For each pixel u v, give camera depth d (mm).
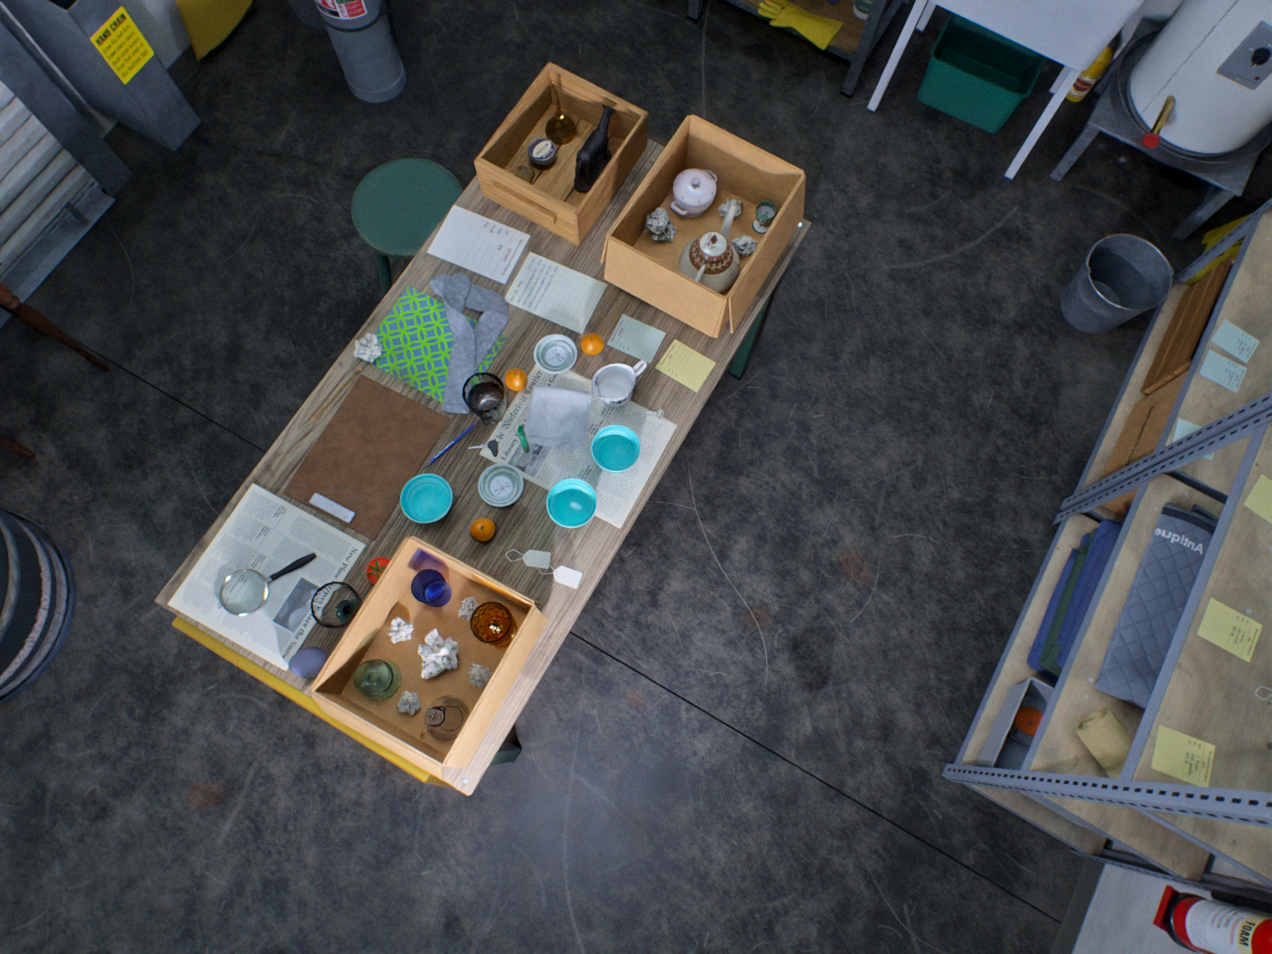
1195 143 2801
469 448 1892
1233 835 1635
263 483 1853
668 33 3295
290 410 2803
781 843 2495
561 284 2017
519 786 2509
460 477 1875
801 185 1912
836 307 2995
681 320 1945
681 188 2003
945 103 3200
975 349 2971
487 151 1969
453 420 1911
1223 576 1778
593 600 2671
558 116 2064
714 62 3266
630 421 1928
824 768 2559
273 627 1757
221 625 1753
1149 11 3017
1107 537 2482
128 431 2760
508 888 2431
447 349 1956
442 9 3281
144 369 2822
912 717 2612
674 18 3316
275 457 1870
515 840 2467
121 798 2455
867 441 2859
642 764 2540
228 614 1760
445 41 3240
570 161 2103
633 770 2534
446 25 3261
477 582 1807
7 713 2507
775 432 2854
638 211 1944
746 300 1925
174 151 3057
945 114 3243
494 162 2027
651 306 2012
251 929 2376
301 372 2842
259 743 2512
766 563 2727
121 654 2566
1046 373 2957
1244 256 2503
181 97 2698
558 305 2002
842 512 2785
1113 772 2013
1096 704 2121
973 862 2503
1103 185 3183
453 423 1910
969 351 2968
